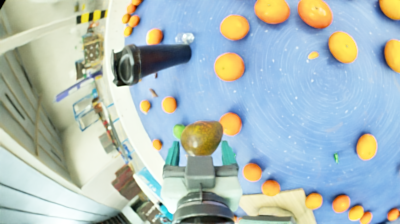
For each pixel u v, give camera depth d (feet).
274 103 0.976
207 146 0.757
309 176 1.120
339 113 0.714
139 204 66.472
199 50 1.032
